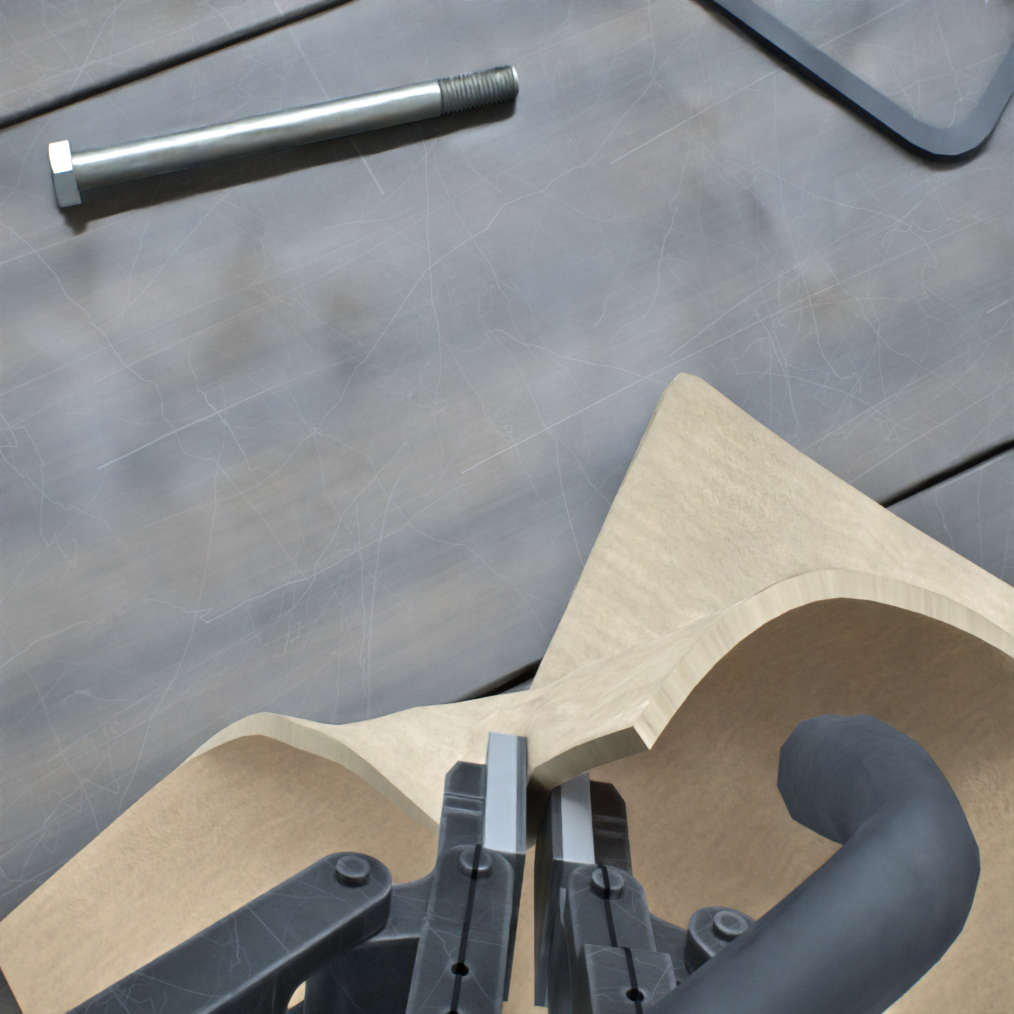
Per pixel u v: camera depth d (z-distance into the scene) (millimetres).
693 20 447
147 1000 201
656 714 239
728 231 425
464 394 403
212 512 388
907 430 408
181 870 341
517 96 435
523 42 441
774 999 85
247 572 384
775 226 426
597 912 232
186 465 392
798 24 449
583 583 378
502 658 380
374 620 382
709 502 386
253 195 419
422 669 378
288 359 404
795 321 417
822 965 85
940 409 411
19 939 345
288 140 418
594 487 397
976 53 449
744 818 310
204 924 339
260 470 393
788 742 111
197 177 420
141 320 405
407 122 427
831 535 388
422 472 395
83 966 342
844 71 441
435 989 203
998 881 293
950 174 435
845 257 424
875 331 417
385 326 409
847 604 265
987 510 402
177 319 405
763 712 300
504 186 425
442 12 443
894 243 427
